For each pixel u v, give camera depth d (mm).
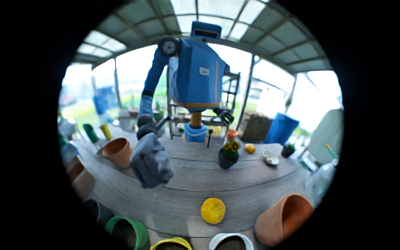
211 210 129
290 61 849
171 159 311
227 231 89
